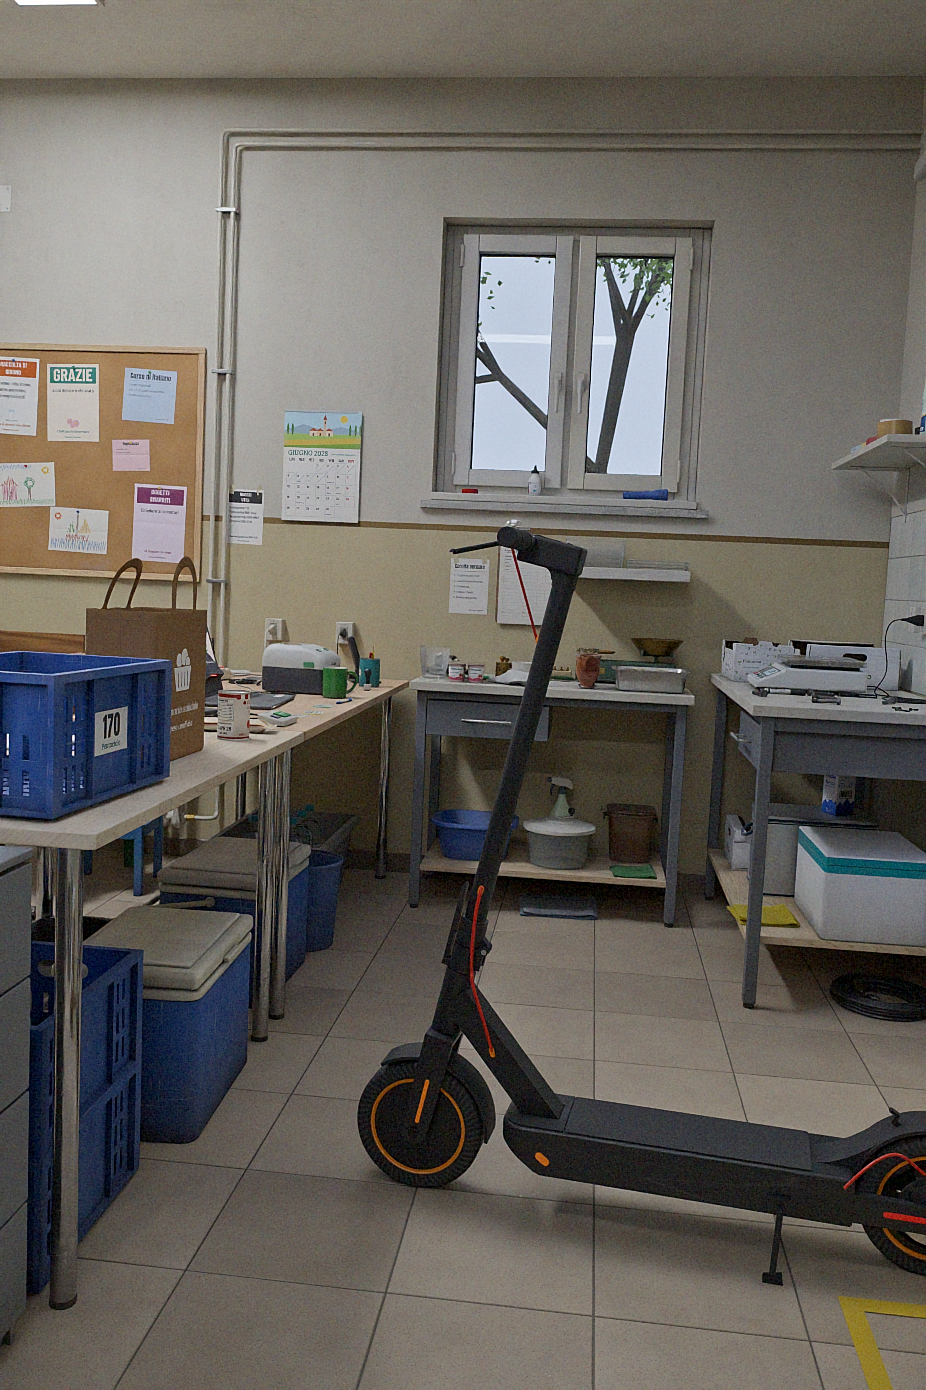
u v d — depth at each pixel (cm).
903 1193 195.5
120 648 220.9
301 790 456.2
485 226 439.5
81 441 453.3
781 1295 189.8
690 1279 193.1
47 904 286.6
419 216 432.6
